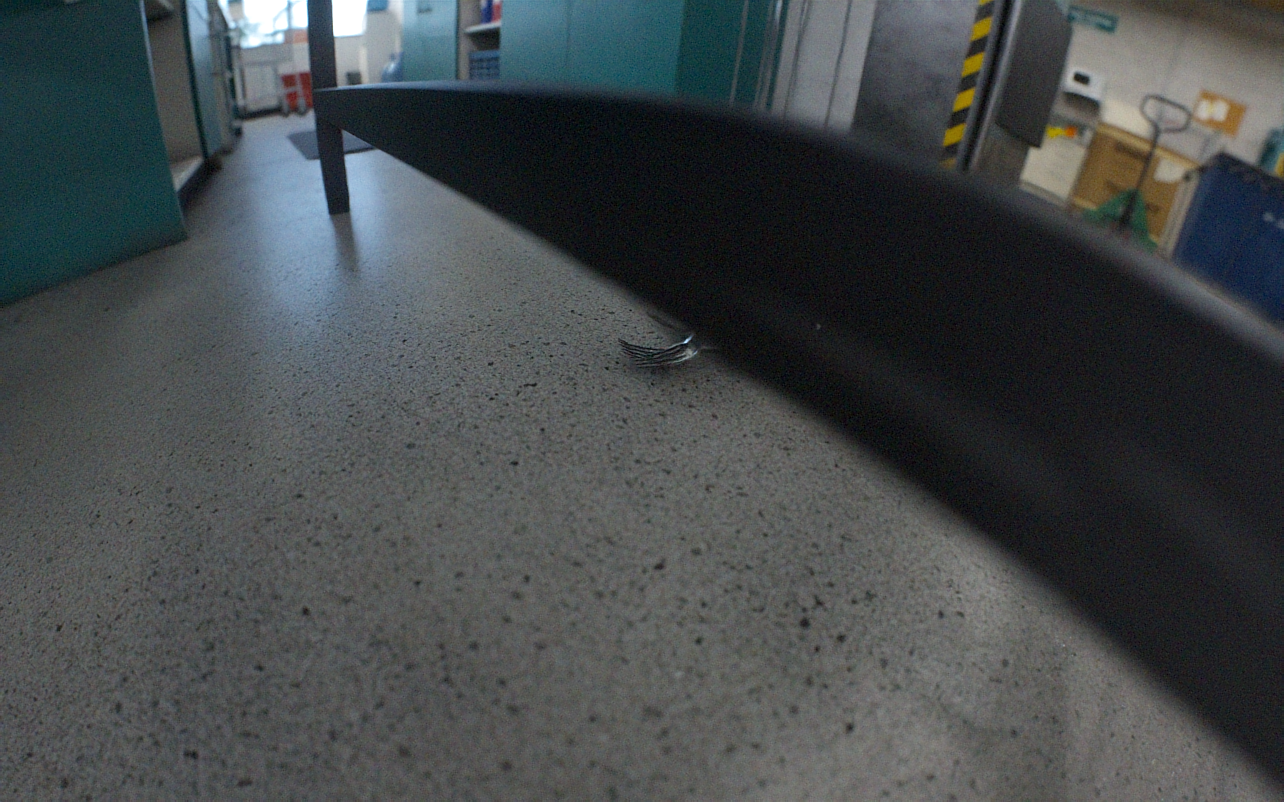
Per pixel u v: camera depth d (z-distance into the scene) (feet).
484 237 2.118
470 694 0.619
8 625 0.441
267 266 1.769
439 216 2.366
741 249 0.237
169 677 0.509
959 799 0.502
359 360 1.255
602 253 0.337
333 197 2.317
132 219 1.792
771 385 0.252
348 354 1.274
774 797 0.532
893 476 0.206
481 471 0.980
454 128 0.488
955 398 0.171
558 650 0.695
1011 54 2.839
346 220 2.294
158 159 1.746
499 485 0.956
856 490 1.035
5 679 0.374
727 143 0.219
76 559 0.599
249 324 1.370
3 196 1.177
